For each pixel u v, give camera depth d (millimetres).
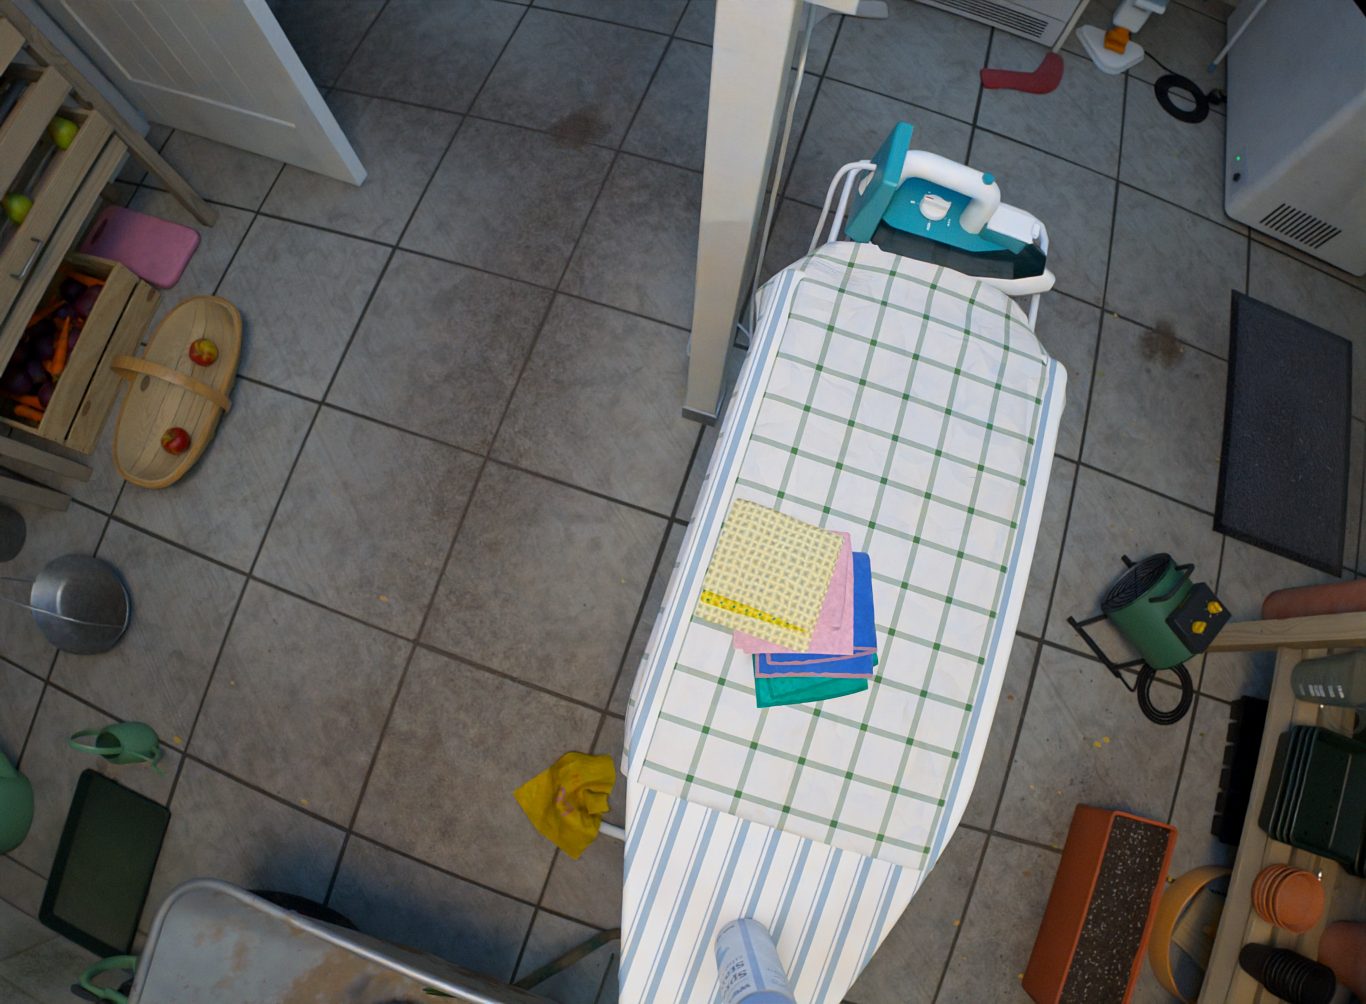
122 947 1414
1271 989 1065
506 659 1562
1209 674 1546
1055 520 1622
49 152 1331
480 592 1591
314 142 1638
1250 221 1733
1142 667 1546
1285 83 1561
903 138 687
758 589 684
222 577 1596
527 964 1429
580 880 1467
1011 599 712
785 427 746
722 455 743
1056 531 1617
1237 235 1792
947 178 679
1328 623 1165
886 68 1887
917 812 667
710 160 779
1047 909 1431
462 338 1712
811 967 639
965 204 749
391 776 1509
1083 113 1866
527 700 1545
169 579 1595
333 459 1652
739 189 814
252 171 1822
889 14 1932
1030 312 800
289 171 1820
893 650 701
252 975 968
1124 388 1692
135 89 1687
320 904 1428
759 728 686
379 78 1878
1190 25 1958
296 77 1398
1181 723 1525
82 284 1669
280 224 1786
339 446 1658
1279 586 1587
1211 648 1507
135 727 1471
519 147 1821
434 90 1866
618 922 1448
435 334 1715
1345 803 1159
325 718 1533
